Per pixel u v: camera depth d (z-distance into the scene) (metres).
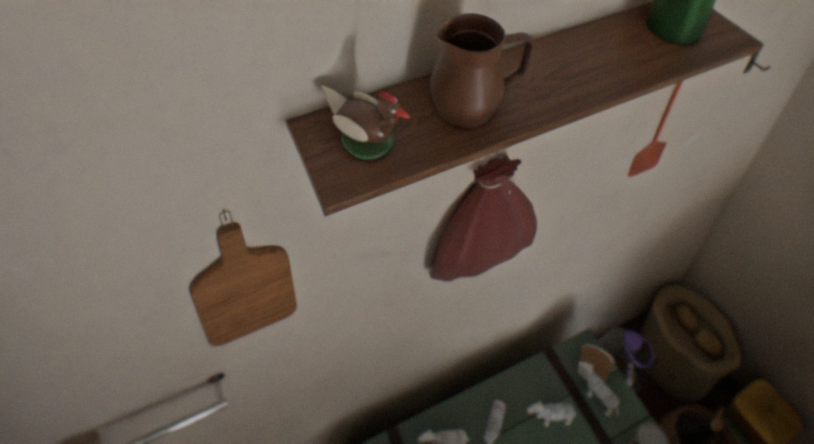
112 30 0.711
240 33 0.789
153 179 0.877
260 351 1.296
